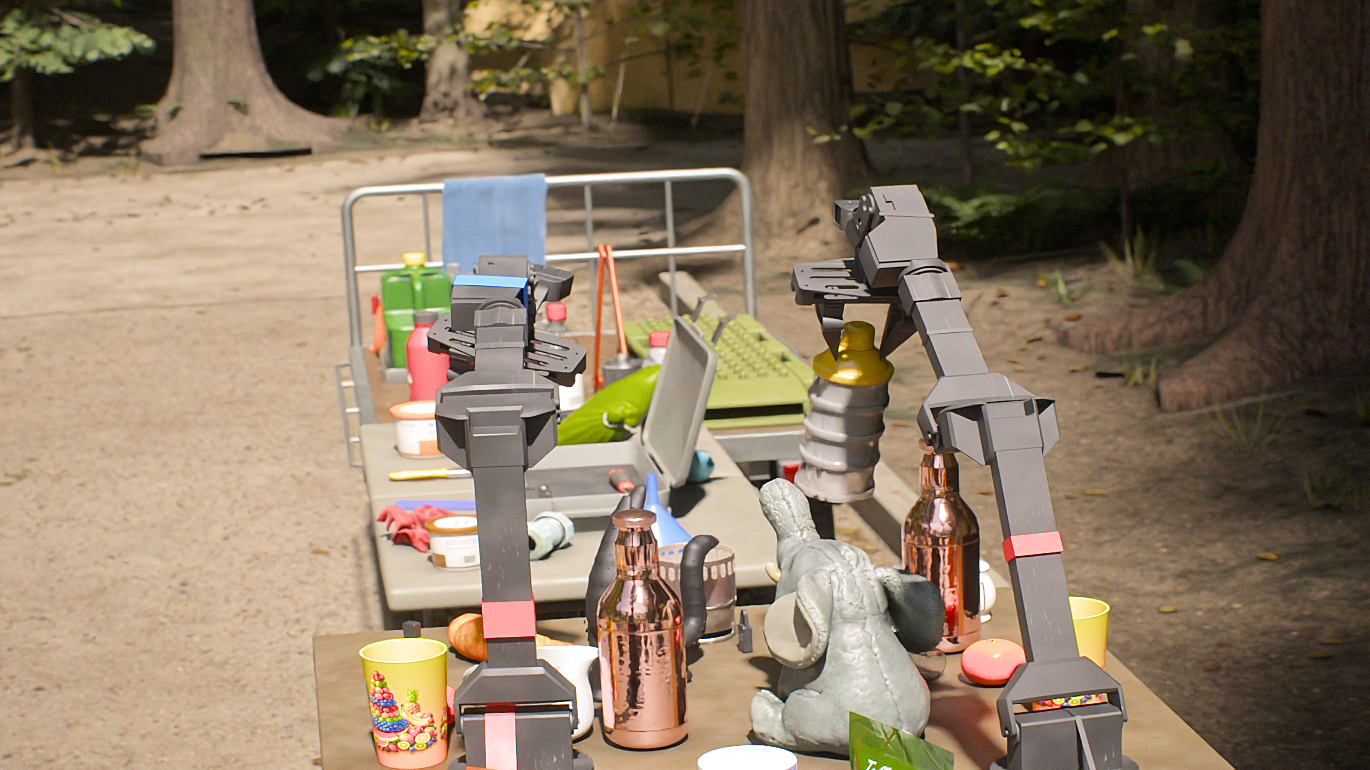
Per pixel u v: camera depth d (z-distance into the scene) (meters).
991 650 2.781
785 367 5.715
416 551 4.142
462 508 4.392
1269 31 8.410
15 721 5.529
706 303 9.754
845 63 11.656
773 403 5.485
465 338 2.677
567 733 2.356
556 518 4.108
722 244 11.581
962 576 2.888
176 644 6.061
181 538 7.023
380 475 4.660
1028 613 2.315
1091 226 11.278
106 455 8.037
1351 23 8.207
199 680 5.786
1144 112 11.501
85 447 8.172
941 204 11.060
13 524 7.228
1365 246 8.351
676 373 4.468
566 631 3.054
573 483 4.436
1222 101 10.794
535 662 2.340
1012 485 2.338
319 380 9.097
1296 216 8.371
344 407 5.971
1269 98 8.457
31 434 8.389
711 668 2.898
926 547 2.879
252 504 7.372
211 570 6.694
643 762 2.604
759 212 11.591
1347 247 8.350
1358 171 8.307
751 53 11.601
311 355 9.569
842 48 11.632
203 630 6.168
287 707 5.584
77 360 9.638
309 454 7.972
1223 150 11.448
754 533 4.183
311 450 8.027
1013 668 2.780
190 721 5.506
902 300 2.521
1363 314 8.361
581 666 2.654
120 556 6.857
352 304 6.526
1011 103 10.775
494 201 6.514
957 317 2.489
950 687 2.803
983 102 10.962
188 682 5.774
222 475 7.736
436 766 2.610
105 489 7.607
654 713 2.618
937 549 2.877
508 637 2.332
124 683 5.777
